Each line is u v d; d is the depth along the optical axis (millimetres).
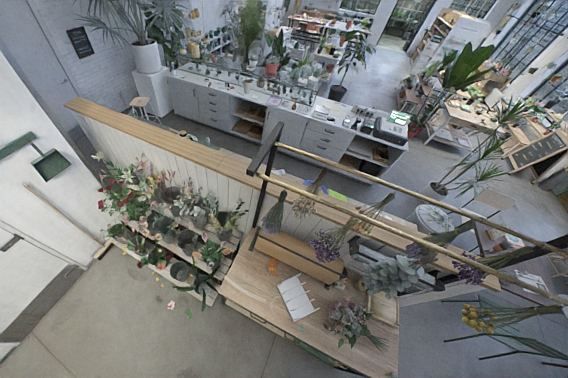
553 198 3309
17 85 1142
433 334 1969
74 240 1959
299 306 1342
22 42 2452
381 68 6920
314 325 1288
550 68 4032
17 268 1522
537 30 5016
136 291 2136
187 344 1865
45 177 1452
